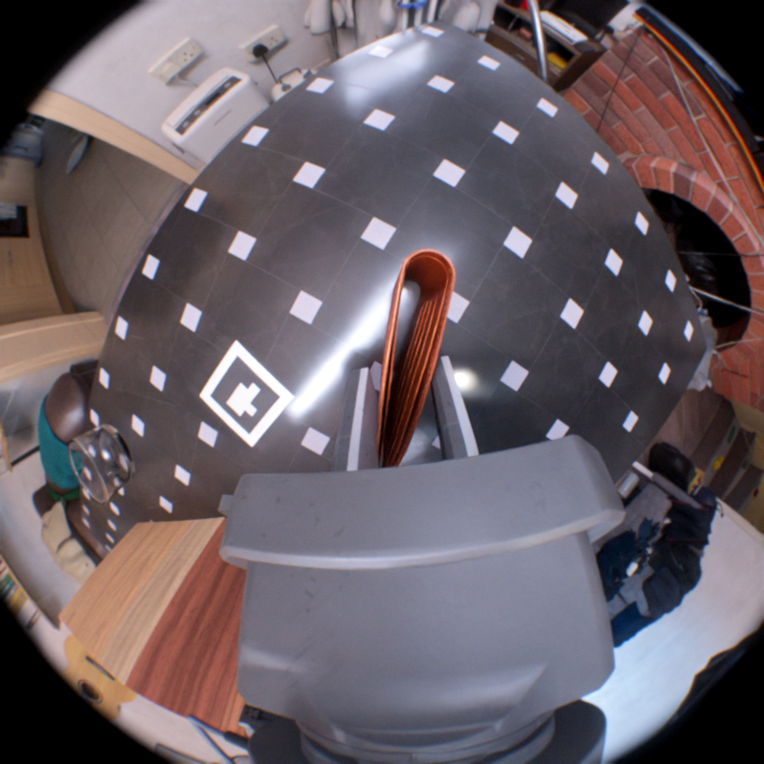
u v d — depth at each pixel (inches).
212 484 8.71
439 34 4.84
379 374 7.88
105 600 3.53
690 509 24.82
